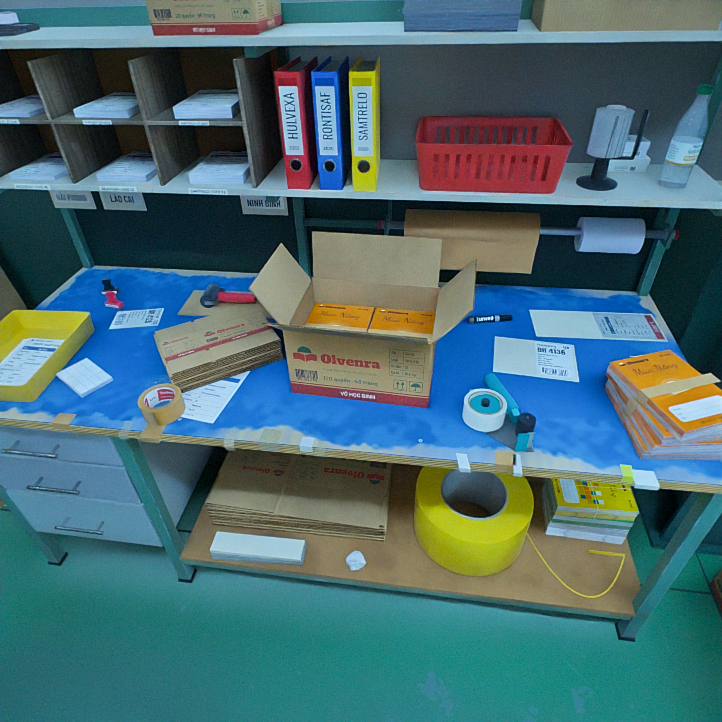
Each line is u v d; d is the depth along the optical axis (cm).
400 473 192.8
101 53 143.6
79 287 180.8
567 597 154.4
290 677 153.7
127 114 129.9
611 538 166.3
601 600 153.4
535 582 158.3
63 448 138.8
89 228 186.4
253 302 166.8
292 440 120.9
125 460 138.5
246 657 158.5
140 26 136.8
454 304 119.6
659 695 147.5
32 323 159.9
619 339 148.4
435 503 159.6
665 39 102.2
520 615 166.2
